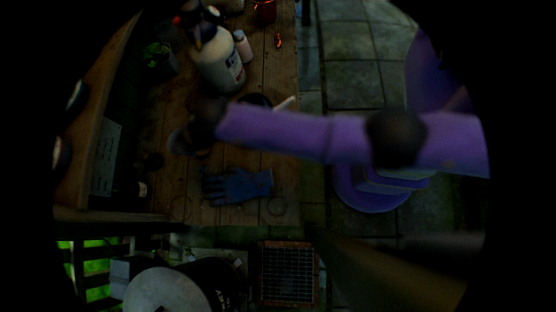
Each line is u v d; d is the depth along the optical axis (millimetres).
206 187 601
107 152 571
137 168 666
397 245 1281
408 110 238
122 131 630
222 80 570
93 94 355
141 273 638
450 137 212
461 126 207
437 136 222
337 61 1551
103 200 560
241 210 587
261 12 631
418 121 227
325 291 1295
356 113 1460
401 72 1459
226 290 785
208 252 1049
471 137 201
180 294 591
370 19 1579
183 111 673
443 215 1256
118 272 847
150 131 682
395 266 172
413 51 482
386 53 1504
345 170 1227
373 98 1459
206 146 354
